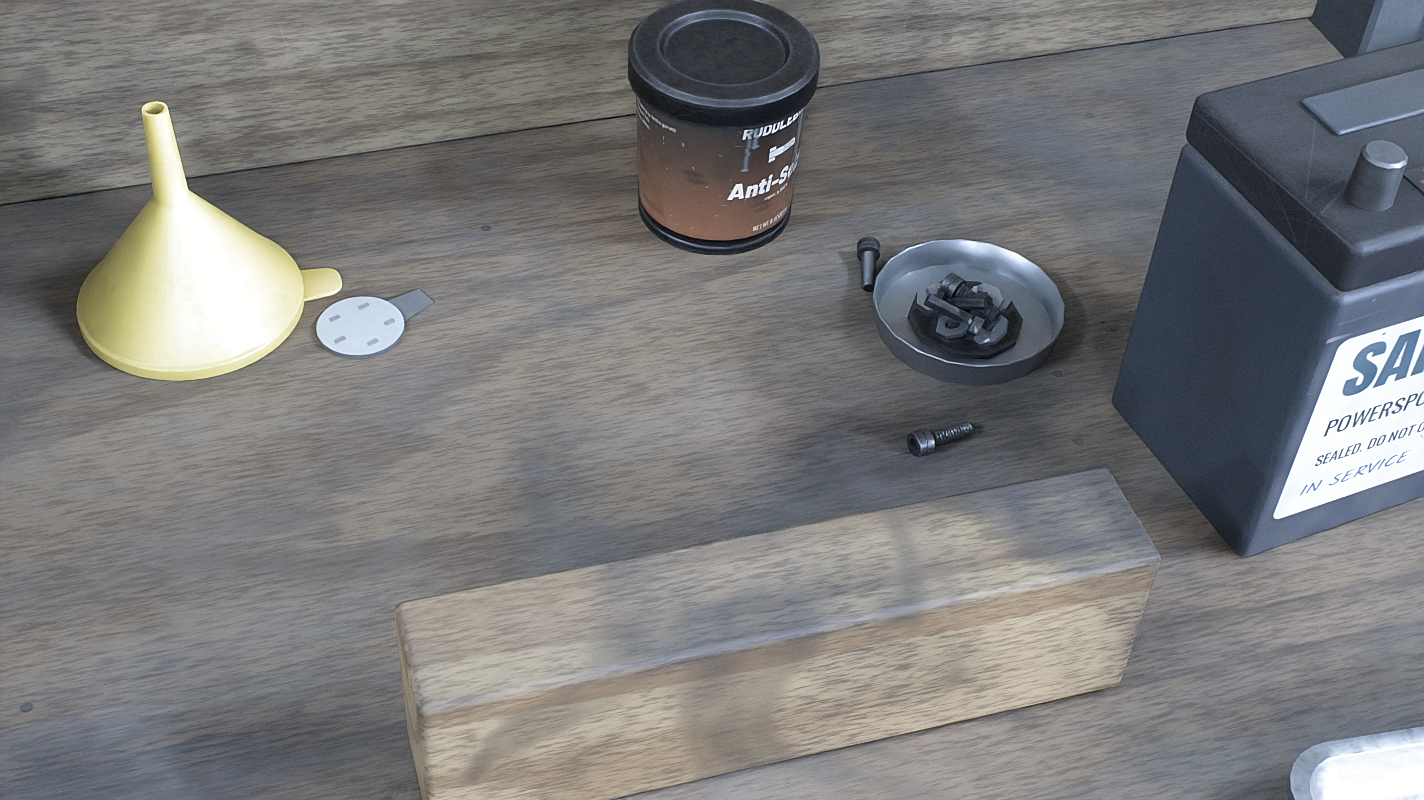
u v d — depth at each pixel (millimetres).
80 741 588
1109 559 571
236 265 707
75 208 773
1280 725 614
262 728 594
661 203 762
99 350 706
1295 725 614
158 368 700
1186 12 891
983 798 588
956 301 737
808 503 674
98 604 627
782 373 722
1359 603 652
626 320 739
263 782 580
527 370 717
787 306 750
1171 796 592
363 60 774
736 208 753
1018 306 755
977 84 866
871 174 814
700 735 566
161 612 626
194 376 703
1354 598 654
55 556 641
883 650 563
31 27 719
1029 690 602
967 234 787
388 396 703
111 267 708
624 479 678
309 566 643
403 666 549
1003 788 591
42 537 646
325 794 578
